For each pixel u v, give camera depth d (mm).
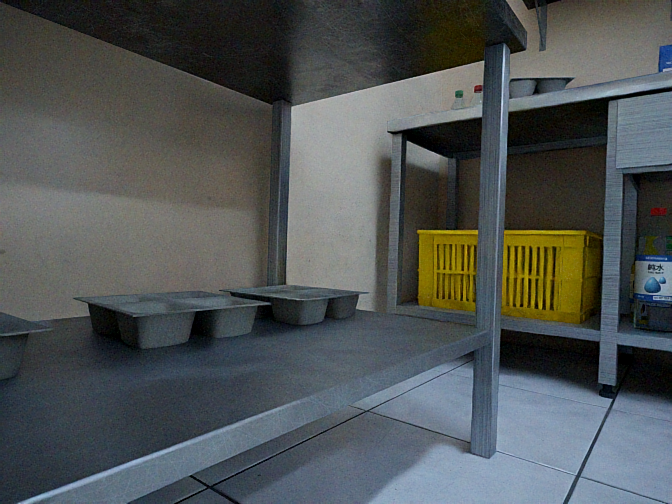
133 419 329
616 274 1106
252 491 640
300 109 1259
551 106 1183
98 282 835
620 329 1153
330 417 929
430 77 1892
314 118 1307
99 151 829
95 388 395
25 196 738
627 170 1096
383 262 1636
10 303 725
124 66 861
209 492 633
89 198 817
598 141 1565
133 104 877
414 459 755
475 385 779
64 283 788
